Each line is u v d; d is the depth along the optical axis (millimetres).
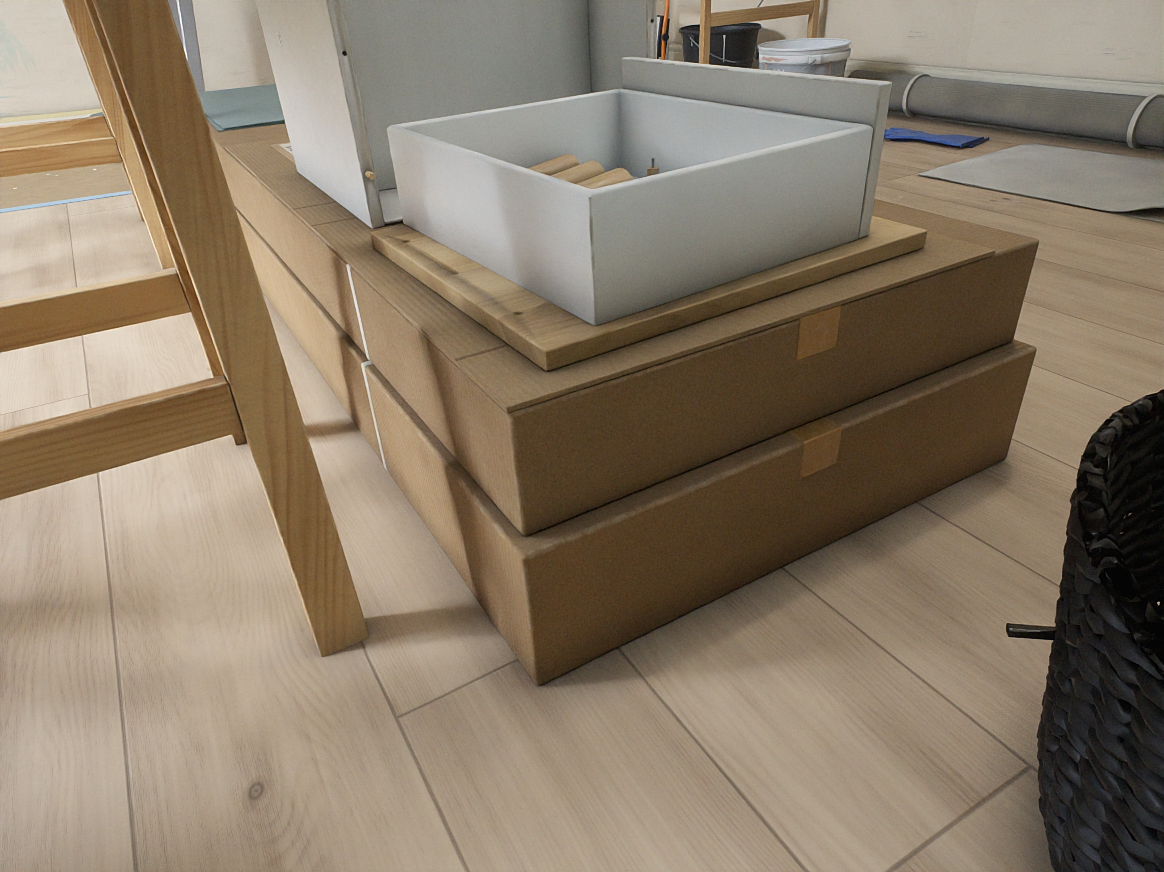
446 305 696
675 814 549
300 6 876
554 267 617
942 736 592
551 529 601
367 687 659
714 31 2891
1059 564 744
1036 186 1776
